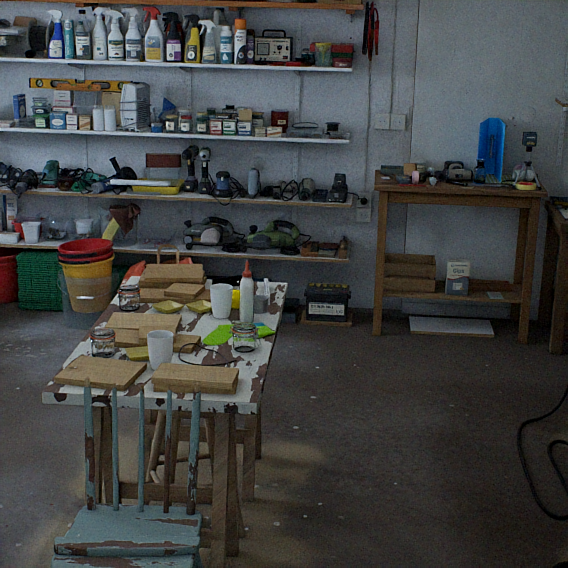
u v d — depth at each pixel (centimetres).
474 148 582.0
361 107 587.4
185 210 615.1
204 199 579.7
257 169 603.7
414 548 363.9
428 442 446.0
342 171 599.1
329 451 435.6
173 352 334.3
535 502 397.4
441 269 604.1
